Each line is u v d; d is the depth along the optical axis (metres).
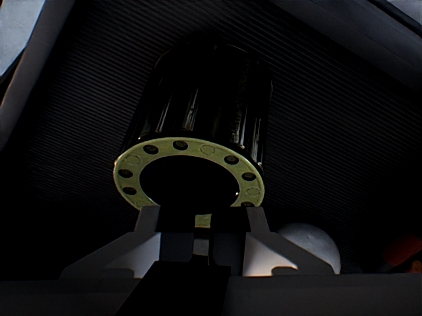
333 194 0.313
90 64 0.244
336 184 0.305
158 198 0.213
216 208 0.122
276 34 0.227
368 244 0.354
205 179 0.230
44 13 0.208
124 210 0.335
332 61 0.237
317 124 0.268
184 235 0.108
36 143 0.288
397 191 0.308
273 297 0.072
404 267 0.361
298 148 0.283
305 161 0.291
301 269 0.094
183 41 0.231
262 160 0.195
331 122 0.267
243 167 0.188
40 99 0.264
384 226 0.337
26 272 0.404
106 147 0.288
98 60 0.242
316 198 0.317
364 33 0.211
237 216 0.119
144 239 0.102
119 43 0.234
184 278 0.072
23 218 0.346
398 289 0.077
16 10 1.427
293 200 0.319
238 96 0.206
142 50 0.237
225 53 0.225
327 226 0.339
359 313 0.070
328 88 0.249
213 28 0.226
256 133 0.203
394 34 0.234
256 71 0.227
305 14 0.203
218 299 0.066
